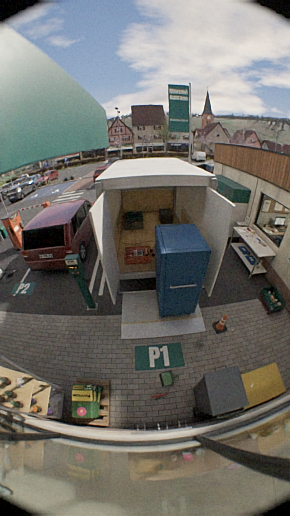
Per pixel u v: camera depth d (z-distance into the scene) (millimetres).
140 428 1775
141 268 3802
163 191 5816
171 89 4552
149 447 1059
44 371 2438
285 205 3089
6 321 3242
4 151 248
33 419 1199
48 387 1768
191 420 1827
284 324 2933
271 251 3725
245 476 840
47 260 4219
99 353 2843
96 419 1791
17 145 288
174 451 1073
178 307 3075
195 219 3787
